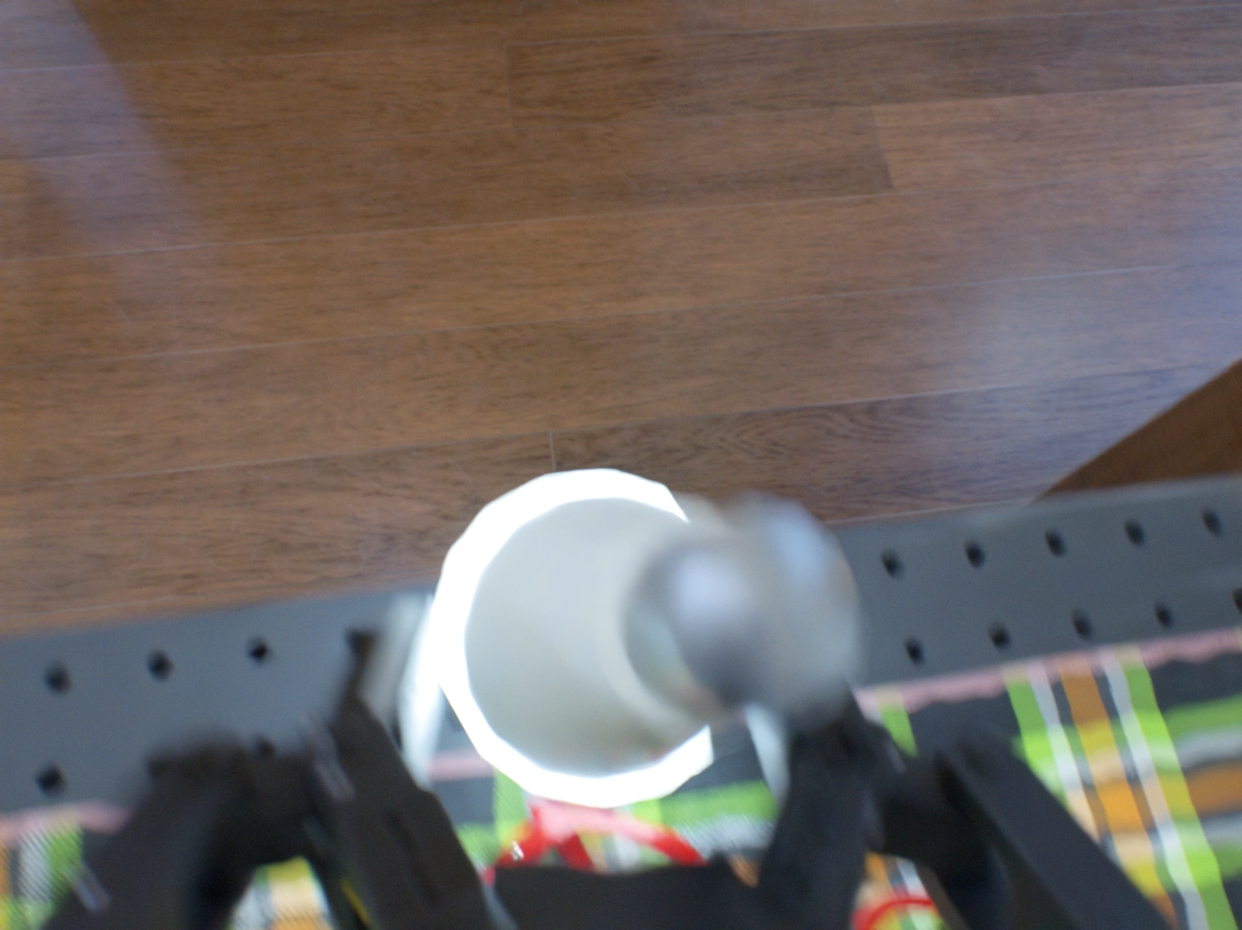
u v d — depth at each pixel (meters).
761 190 1.376
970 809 0.130
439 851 0.108
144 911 0.105
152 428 1.175
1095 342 1.320
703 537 0.109
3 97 1.342
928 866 0.139
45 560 1.106
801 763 0.133
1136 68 1.517
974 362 1.294
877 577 0.266
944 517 0.275
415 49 1.427
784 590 0.104
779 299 1.309
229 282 1.258
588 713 0.134
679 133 1.404
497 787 0.238
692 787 0.241
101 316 1.226
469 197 1.335
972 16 1.534
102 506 1.134
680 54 1.460
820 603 0.105
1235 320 1.350
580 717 0.137
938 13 1.531
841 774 0.131
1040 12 1.548
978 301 1.331
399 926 0.097
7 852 0.225
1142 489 0.283
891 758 0.143
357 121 1.370
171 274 1.256
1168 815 0.247
